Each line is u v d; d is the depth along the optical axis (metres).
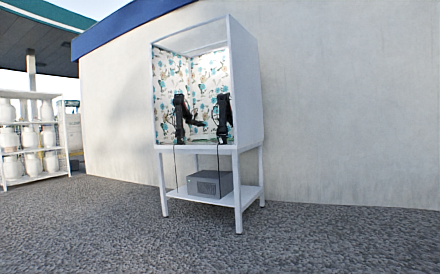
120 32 3.186
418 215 1.466
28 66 6.564
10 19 4.866
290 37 2.012
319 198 2.006
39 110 3.655
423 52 1.478
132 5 3.015
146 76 3.007
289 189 2.151
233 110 1.494
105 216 1.974
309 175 2.042
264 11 2.108
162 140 2.015
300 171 2.084
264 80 2.188
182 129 1.799
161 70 2.013
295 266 1.118
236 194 1.543
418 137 1.543
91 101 3.813
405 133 1.591
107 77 3.497
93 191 2.849
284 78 2.085
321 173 1.983
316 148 1.992
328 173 1.950
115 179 3.578
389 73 1.614
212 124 2.323
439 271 0.936
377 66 1.656
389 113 1.644
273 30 2.087
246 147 1.681
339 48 1.800
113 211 2.111
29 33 5.607
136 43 3.076
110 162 3.630
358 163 1.807
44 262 1.196
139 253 1.343
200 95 2.370
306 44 1.945
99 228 1.705
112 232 1.641
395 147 1.638
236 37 1.544
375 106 1.698
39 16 4.979
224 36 2.361
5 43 6.067
